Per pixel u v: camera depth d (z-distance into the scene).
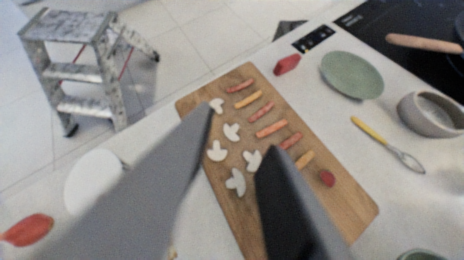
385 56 0.565
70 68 1.049
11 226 0.360
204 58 1.677
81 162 0.340
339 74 0.530
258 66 0.566
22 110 1.439
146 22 2.017
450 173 0.382
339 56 0.563
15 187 1.128
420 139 0.423
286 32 1.450
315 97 0.497
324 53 0.586
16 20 2.136
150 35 1.890
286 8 2.061
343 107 0.477
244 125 0.439
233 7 2.112
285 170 0.053
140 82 1.550
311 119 0.461
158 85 1.524
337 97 0.494
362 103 0.481
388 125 0.445
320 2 2.100
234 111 0.461
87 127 1.335
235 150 0.407
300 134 0.409
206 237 0.339
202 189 0.383
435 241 0.323
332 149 0.418
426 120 0.398
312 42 0.611
